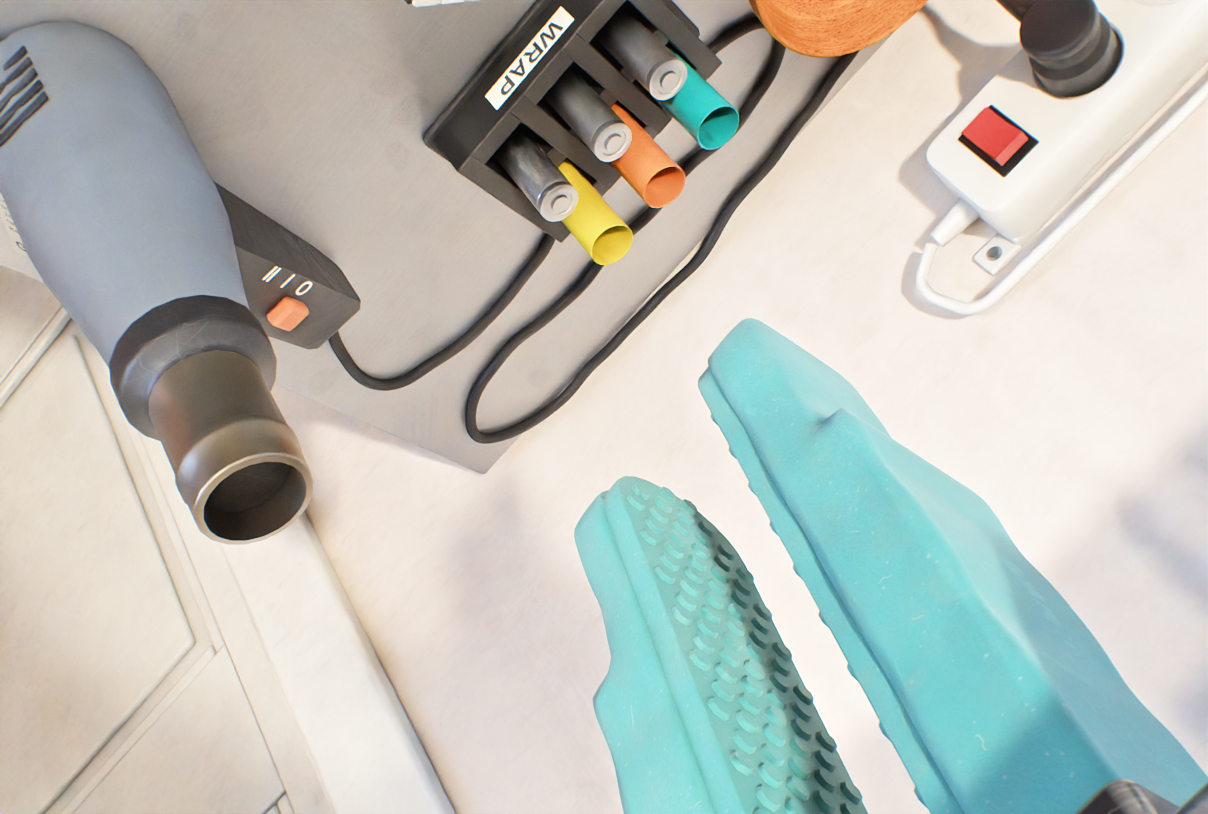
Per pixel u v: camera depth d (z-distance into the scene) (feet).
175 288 1.330
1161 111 2.045
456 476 2.679
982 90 2.089
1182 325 1.930
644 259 2.384
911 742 0.398
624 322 2.470
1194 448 1.870
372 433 2.860
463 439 2.465
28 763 3.828
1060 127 1.990
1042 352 2.041
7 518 4.278
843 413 0.497
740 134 2.295
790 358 0.574
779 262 2.375
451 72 1.932
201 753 3.384
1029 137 2.012
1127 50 1.964
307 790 3.131
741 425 0.550
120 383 1.303
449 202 2.086
